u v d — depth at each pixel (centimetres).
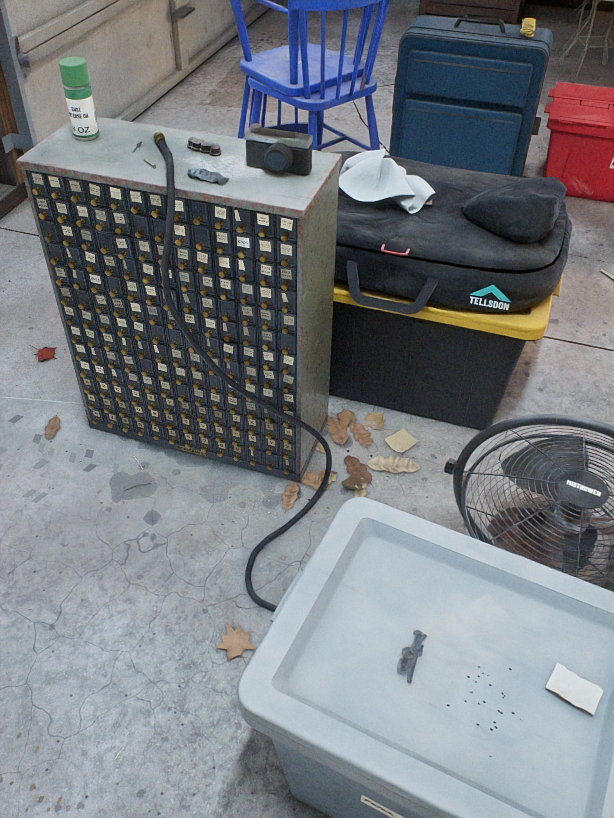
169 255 147.9
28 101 286.6
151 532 185.3
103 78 336.5
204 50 420.2
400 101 292.4
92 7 311.2
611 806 99.6
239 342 170.6
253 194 146.2
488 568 127.3
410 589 126.2
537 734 108.7
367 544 132.8
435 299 181.0
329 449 187.2
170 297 152.2
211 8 421.4
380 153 190.8
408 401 212.4
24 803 139.8
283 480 197.9
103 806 139.6
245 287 159.4
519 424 147.5
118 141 163.0
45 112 303.1
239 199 144.9
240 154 158.9
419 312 185.1
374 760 103.7
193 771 144.2
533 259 173.5
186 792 141.5
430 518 189.1
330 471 190.5
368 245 179.3
